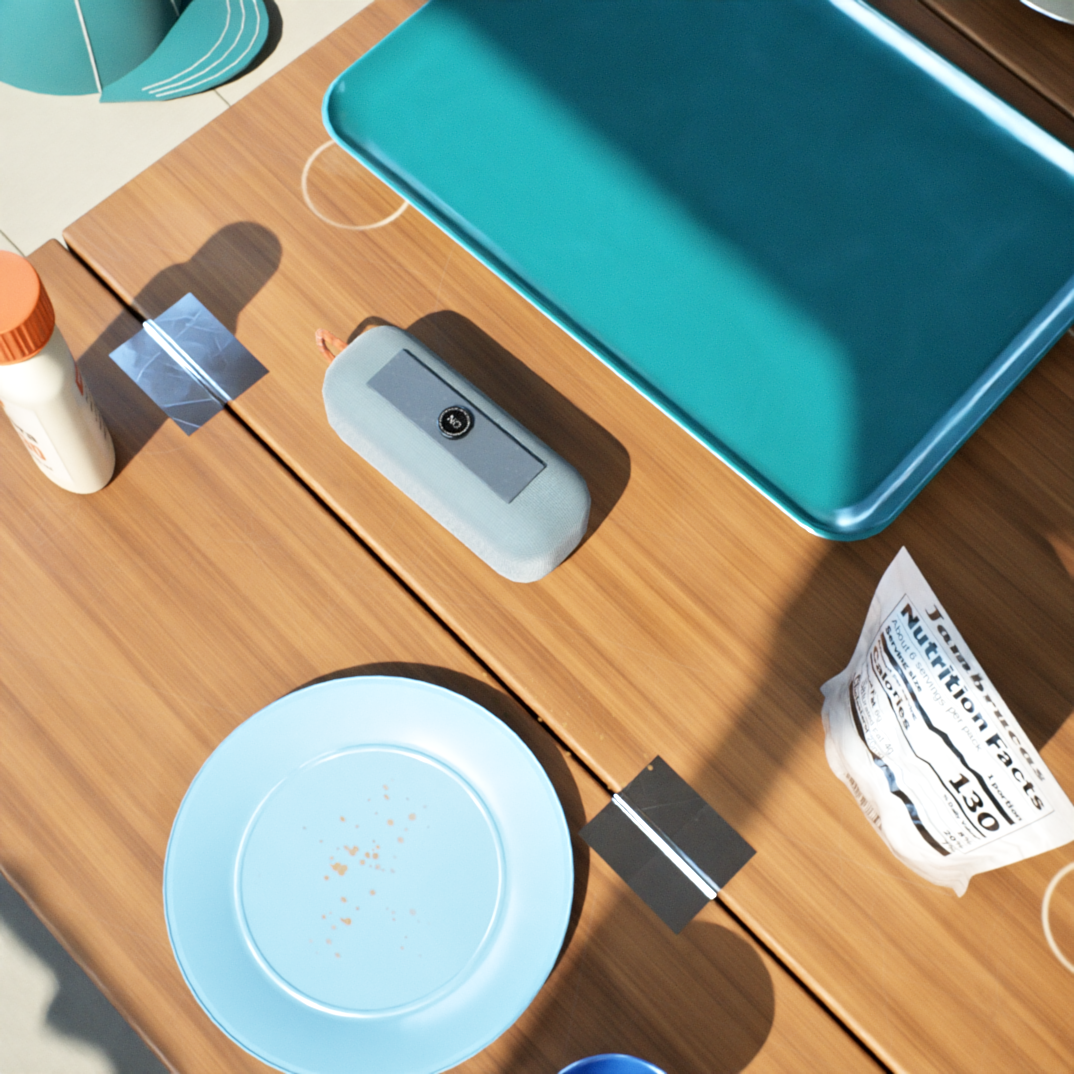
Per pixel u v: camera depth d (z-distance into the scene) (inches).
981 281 37.65
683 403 36.17
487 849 32.28
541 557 32.89
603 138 38.84
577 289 37.26
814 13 40.38
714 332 36.94
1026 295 37.54
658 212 38.11
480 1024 30.68
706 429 35.85
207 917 31.42
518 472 32.73
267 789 32.59
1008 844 28.39
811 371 36.64
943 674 27.74
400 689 33.03
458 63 39.55
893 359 36.81
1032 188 38.66
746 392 36.39
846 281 37.55
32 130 51.10
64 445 32.81
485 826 32.45
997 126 39.05
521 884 31.93
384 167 38.14
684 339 36.85
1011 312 37.36
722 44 39.99
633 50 39.84
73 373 31.66
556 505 32.66
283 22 53.11
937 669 27.82
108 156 50.94
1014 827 27.83
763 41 40.06
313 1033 30.70
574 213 38.03
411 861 32.15
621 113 39.13
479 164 38.47
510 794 32.51
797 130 39.09
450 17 39.84
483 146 38.66
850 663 31.90
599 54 39.77
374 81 39.06
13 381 30.76
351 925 31.65
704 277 37.48
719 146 38.85
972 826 28.67
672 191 38.34
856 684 30.55
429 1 39.44
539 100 39.20
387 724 33.03
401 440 33.23
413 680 33.04
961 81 39.18
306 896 31.84
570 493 32.83
